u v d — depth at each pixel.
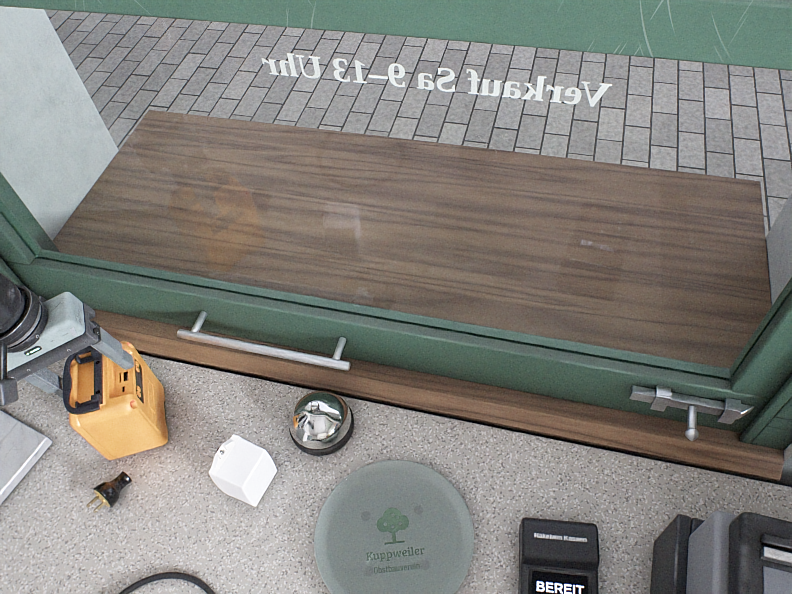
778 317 0.610
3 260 0.916
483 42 0.454
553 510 0.766
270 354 0.834
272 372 0.894
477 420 0.839
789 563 0.499
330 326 0.825
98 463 0.844
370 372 0.869
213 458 0.774
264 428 0.856
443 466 0.808
